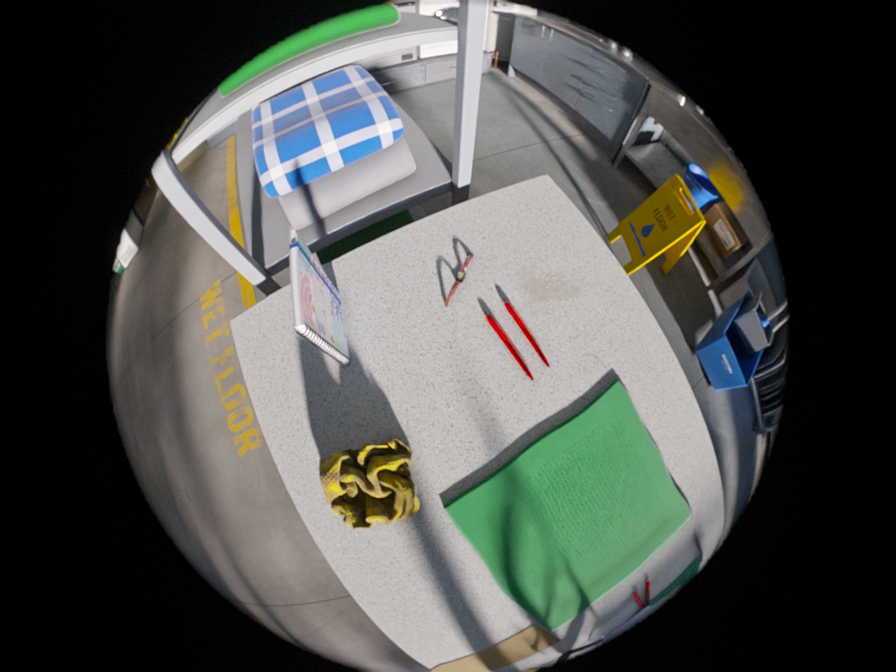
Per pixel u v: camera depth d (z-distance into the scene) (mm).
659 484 448
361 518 421
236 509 1180
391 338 523
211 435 1280
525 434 483
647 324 538
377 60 1650
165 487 1150
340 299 541
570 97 1723
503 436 482
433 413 491
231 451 1265
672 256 1414
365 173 569
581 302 547
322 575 1115
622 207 1692
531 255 571
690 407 492
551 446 473
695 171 1378
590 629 359
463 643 367
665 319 1488
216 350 1405
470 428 485
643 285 1541
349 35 262
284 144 453
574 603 387
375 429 482
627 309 545
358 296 543
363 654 940
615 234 1558
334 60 266
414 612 391
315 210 568
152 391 1318
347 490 434
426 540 434
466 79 373
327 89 500
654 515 433
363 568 415
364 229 828
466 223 588
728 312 1267
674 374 511
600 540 425
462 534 433
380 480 438
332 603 1066
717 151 875
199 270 1542
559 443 474
